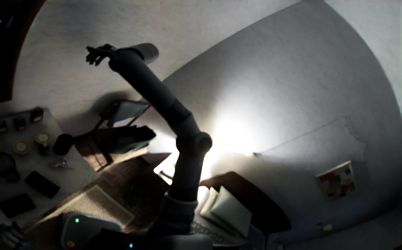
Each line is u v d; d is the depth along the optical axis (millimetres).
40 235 455
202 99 1272
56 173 428
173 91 1319
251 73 1076
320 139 1086
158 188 1297
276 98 1091
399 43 329
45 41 253
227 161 1432
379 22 350
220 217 1111
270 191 1426
